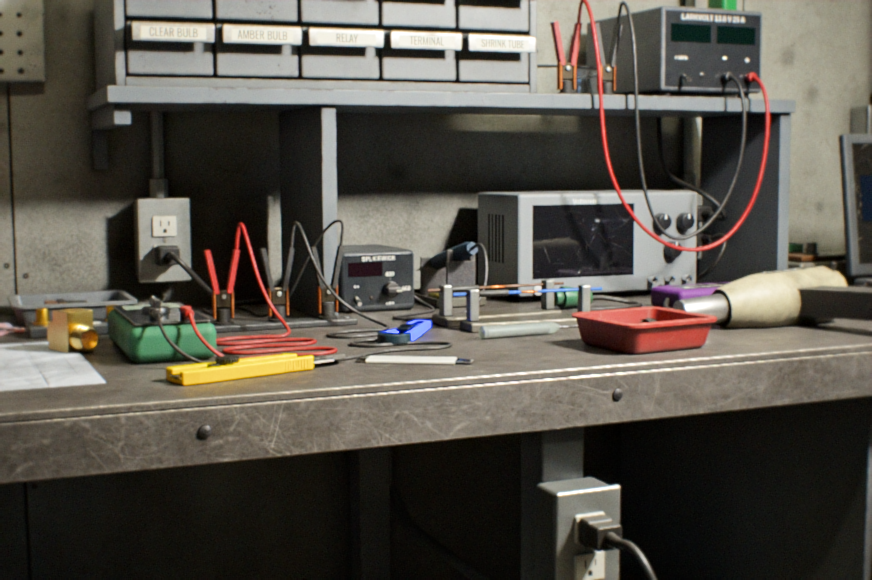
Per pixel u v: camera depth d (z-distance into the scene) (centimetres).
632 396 120.3
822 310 142.7
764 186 183.5
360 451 176.8
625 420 120.3
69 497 169.0
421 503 190.3
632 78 176.8
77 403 101.2
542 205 172.0
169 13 143.8
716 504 168.6
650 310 137.8
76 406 100.0
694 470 173.4
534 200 171.5
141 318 124.6
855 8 214.2
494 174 189.7
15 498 166.2
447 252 167.2
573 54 165.5
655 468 183.1
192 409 103.2
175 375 111.1
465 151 187.4
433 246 186.9
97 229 167.0
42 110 162.6
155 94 142.4
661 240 169.0
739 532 163.8
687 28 170.5
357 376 113.8
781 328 145.0
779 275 146.1
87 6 163.5
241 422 105.0
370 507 178.3
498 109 166.5
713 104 172.9
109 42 146.1
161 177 167.8
